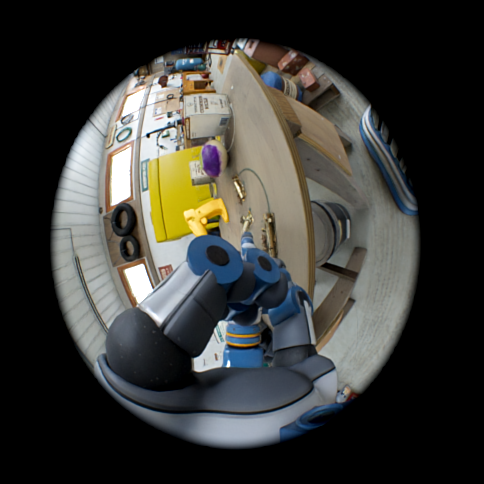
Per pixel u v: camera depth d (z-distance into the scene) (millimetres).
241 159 203
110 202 1646
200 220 380
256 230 225
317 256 450
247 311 66
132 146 1550
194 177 420
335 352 551
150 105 1388
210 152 210
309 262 116
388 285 220
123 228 1817
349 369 327
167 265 2275
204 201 968
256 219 214
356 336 386
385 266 252
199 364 2056
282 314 66
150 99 1302
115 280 1804
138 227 1960
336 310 286
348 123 226
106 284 1475
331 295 352
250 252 56
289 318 59
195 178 423
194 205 946
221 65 762
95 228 1344
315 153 145
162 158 815
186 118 147
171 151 1979
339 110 220
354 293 470
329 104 247
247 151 173
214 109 156
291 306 62
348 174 188
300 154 161
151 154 1818
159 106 1507
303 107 114
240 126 162
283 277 54
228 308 63
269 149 123
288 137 94
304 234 113
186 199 922
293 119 94
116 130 1168
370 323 298
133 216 1786
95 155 916
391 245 212
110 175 1511
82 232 907
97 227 1419
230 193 321
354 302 444
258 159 153
